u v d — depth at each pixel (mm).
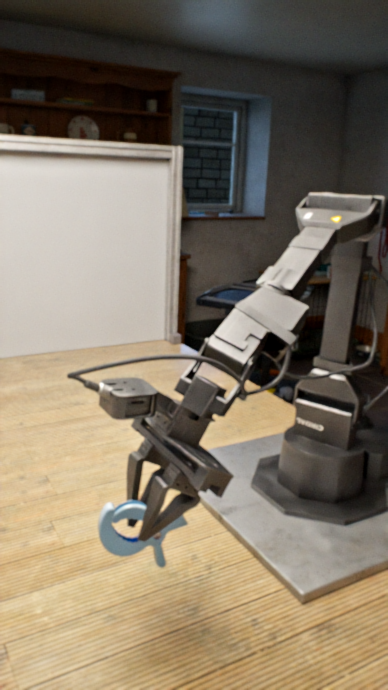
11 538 782
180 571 730
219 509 843
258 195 4760
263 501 869
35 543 773
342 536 791
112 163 1521
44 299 1528
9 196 1417
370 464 922
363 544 775
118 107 3873
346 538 787
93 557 750
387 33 3402
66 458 1003
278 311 630
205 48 4003
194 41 3805
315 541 778
